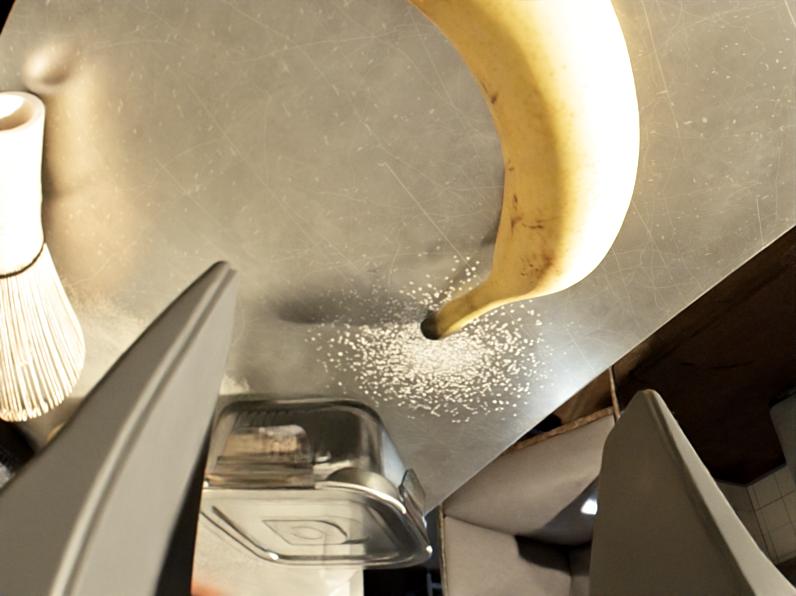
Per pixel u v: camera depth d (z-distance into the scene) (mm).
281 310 159
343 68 109
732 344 1882
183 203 110
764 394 2248
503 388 242
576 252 151
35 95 51
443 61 120
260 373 177
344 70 109
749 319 1795
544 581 1536
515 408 258
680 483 60
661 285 221
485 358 222
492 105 112
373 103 121
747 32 144
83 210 86
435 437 257
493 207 164
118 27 61
